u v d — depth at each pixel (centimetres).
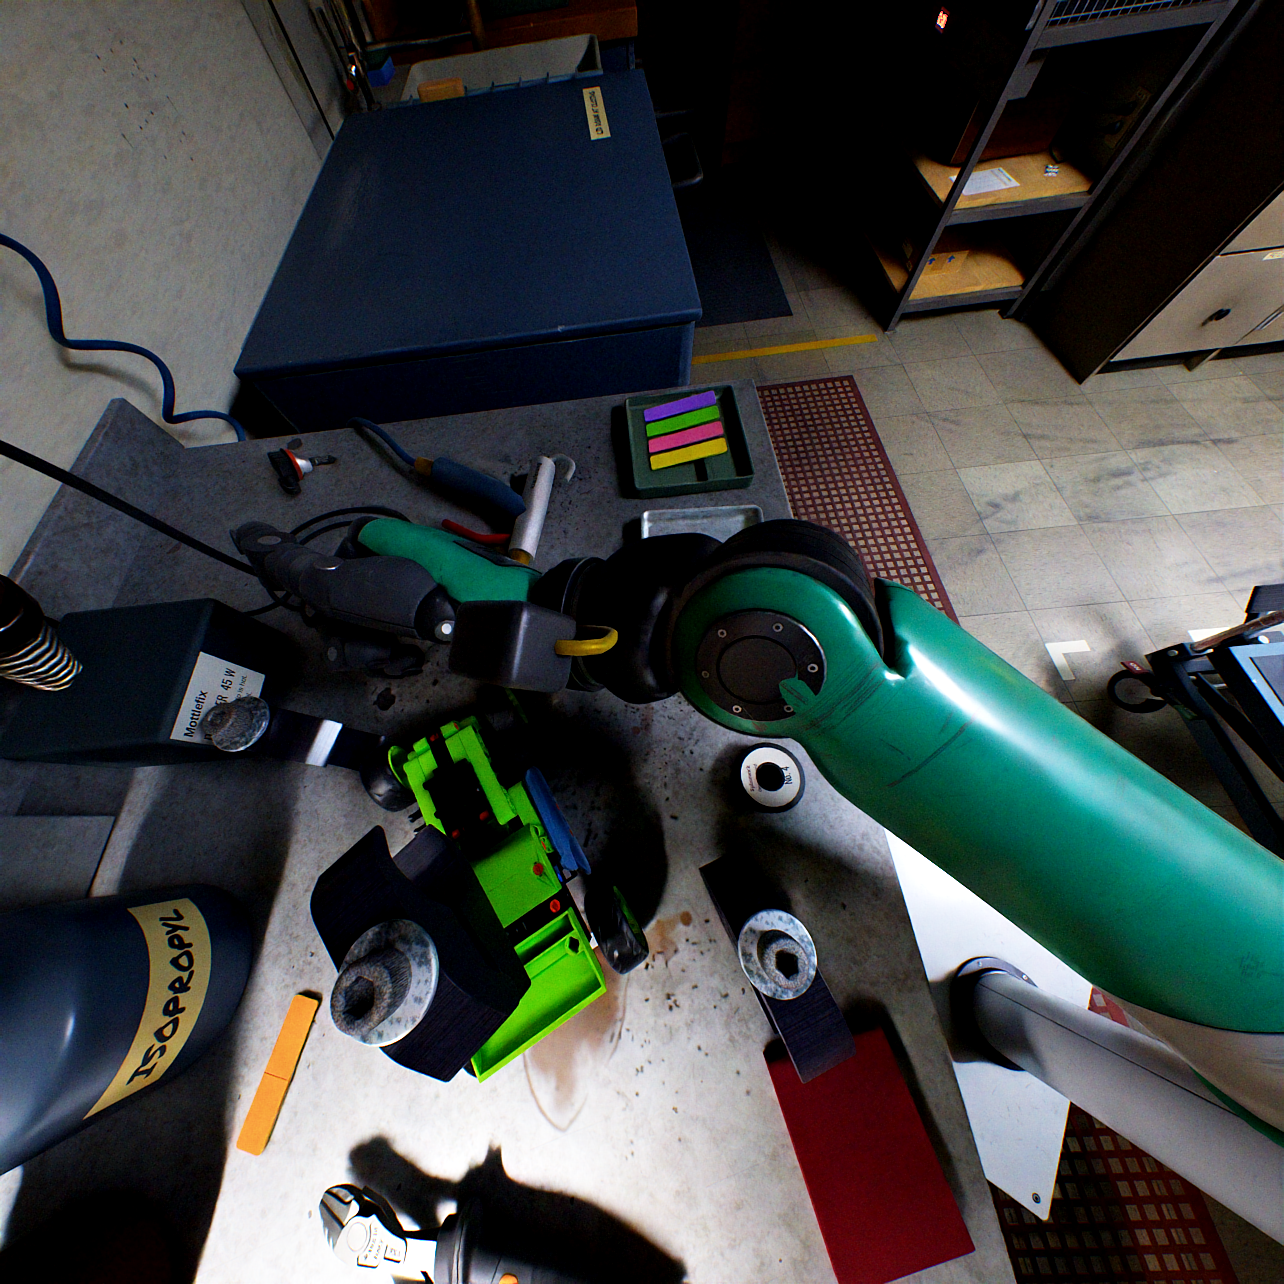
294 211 72.5
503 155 60.7
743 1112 22.1
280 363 45.5
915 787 12.4
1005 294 166.9
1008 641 122.2
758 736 15.1
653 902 26.2
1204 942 11.4
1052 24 109.6
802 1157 20.4
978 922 72.7
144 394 46.7
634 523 37.6
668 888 26.4
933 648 11.9
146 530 42.1
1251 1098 13.3
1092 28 109.5
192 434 51.6
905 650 11.8
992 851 12.5
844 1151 20.3
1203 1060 13.4
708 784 28.6
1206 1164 38.7
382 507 40.0
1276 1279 74.2
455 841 23.6
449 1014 13.4
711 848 27.0
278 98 71.2
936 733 11.8
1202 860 11.4
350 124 69.9
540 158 59.3
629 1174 21.6
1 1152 16.9
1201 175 121.0
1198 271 123.7
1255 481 135.8
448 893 19.3
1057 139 153.2
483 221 53.8
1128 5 108.6
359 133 68.1
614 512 38.2
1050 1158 61.3
